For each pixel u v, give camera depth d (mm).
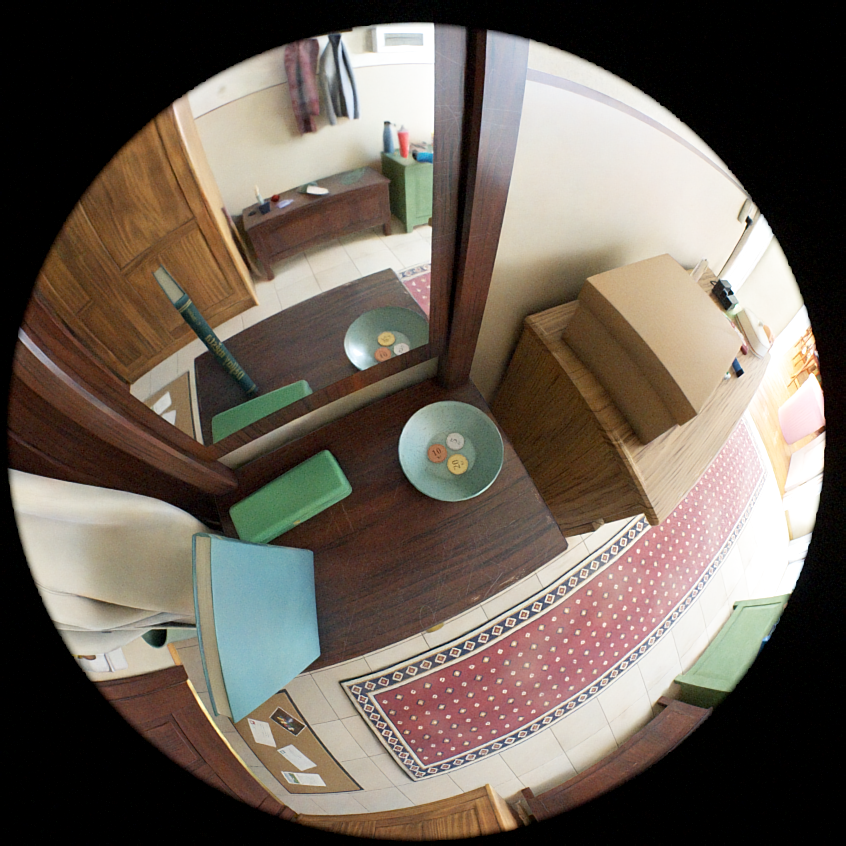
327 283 213
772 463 1245
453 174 169
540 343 420
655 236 379
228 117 72
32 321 67
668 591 1052
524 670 988
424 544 377
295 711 906
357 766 797
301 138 106
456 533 381
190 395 229
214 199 112
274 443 451
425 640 1067
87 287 94
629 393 338
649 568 1109
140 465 265
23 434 106
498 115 120
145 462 267
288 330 234
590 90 117
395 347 324
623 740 734
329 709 931
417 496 399
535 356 463
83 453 190
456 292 283
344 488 371
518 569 362
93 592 163
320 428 436
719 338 285
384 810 646
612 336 321
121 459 237
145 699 545
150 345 165
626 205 291
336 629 336
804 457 1003
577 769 697
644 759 435
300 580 314
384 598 353
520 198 249
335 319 250
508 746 825
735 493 1197
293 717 891
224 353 216
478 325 343
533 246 323
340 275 212
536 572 1154
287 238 163
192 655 973
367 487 404
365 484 405
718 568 1044
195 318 174
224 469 379
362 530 384
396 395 451
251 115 78
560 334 412
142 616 251
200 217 117
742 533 1103
